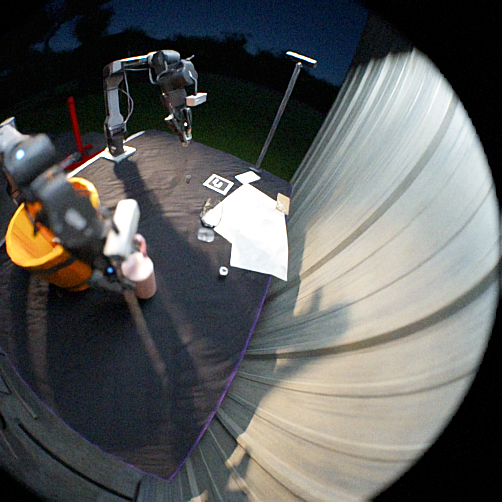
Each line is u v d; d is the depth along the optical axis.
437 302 0.089
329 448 0.120
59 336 0.332
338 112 0.825
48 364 0.285
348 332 0.276
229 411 0.521
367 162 0.409
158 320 0.414
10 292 0.336
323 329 0.366
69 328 0.351
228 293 0.483
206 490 0.205
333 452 0.108
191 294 0.464
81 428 0.222
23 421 0.454
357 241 0.379
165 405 0.311
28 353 0.276
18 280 0.363
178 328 0.413
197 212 0.614
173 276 0.481
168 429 0.278
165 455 0.234
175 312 0.432
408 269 0.179
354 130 0.535
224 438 0.402
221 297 0.474
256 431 0.317
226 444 0.365
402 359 0.120
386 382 0.124
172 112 0.409
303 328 0.456
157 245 0.521
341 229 0.488
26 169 0.116
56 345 0.318
